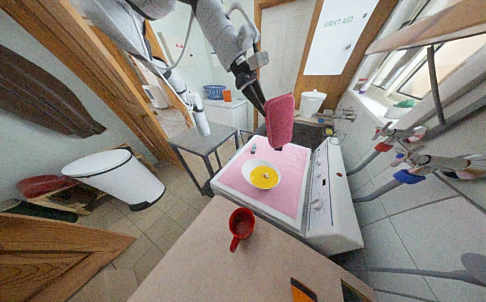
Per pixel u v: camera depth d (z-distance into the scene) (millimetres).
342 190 402
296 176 608
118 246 1046
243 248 396
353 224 320
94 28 3725
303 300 285
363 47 1073
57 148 1256
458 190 260
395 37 213
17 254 724
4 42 1037
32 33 1076
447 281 242
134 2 294
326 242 361
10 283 748
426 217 280
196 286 337
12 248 699
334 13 959
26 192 1094
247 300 318
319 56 1111
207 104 2251
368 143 539
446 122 306
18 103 1033
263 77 2095
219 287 334
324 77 1285
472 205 239
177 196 1490
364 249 392
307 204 519
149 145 1826
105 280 802
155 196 1429
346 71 1189
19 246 709
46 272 815
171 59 1736
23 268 751
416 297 273
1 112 1074
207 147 807
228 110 2058
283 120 367
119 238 1028
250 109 2535
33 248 740
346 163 670
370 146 519
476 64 311
